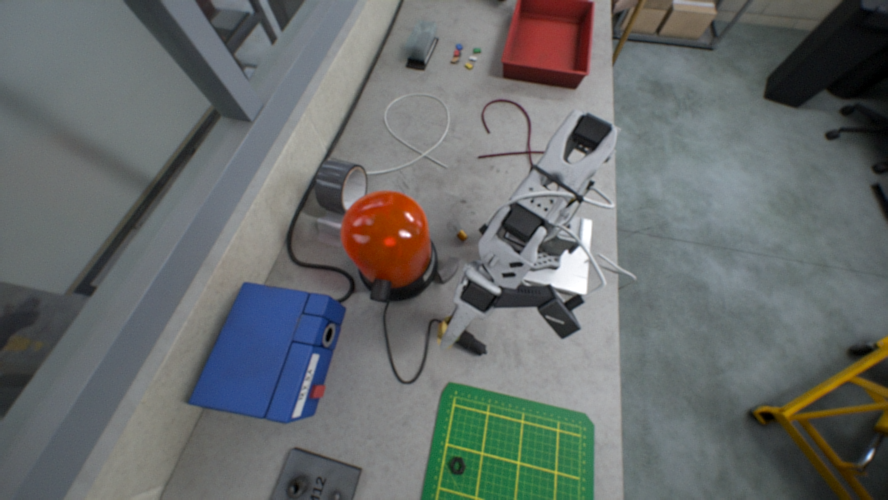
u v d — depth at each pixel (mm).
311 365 370
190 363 384
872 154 1787
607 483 376
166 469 380
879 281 1461
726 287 1457
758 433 1204
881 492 1121
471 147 607
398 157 599
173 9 308
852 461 1162
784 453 1175
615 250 509
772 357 1322
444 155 599
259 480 381
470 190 563
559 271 476
